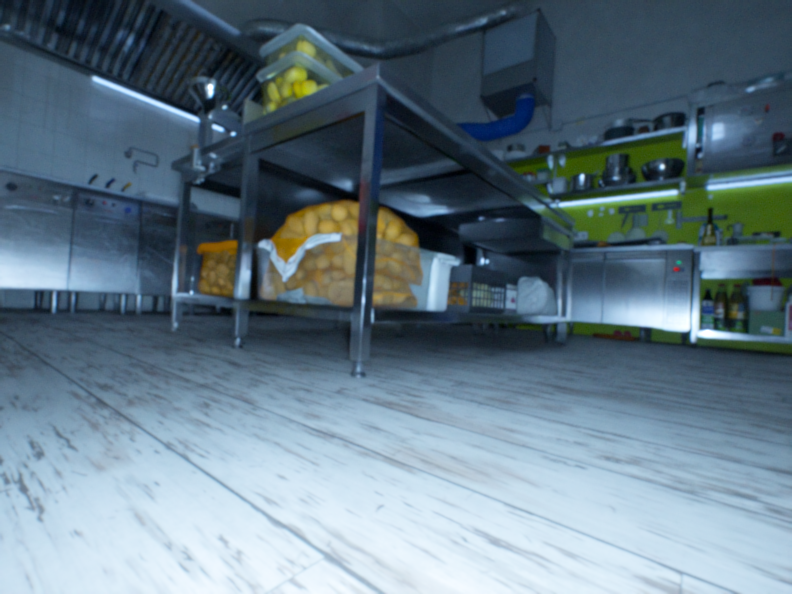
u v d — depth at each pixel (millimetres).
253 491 407
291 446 536
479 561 317
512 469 505
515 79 4288
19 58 2883
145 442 518
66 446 490
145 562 292
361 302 1041
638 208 3993
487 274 1735
